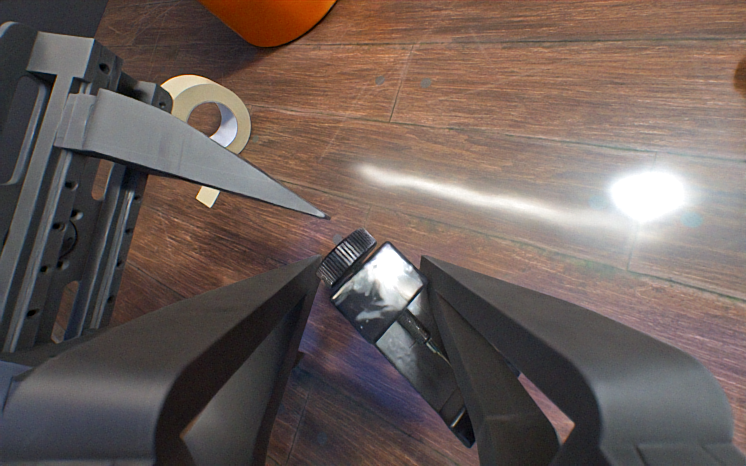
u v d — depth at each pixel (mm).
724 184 160
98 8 518
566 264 182
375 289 91
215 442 59
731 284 152
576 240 182
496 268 197
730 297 151
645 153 176
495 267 197
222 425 61
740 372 145
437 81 240
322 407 227
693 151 168
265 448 64
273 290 66
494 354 76
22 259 84
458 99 230
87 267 107
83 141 78
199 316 50
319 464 220
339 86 280
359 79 272
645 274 166
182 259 323
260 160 303
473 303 67
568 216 186
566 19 209
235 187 88
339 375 227
